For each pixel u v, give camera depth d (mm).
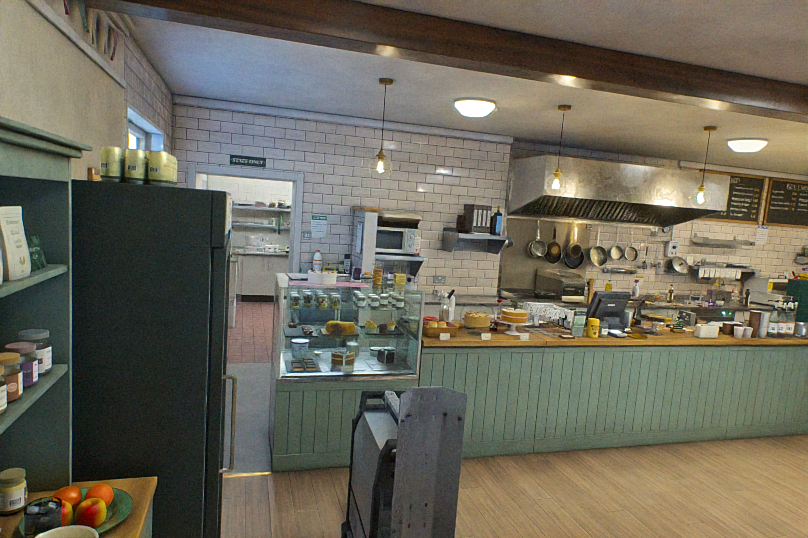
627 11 2271
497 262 6122
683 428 4565
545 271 6367
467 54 2547
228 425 4250
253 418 4420
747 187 7332
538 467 3917
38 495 1582
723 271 7020
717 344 4509
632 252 6888
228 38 3068
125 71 3037
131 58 3178
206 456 1854
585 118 4632
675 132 4993
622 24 2420
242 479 3449
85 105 2316
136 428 1765
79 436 1718
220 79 4150
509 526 3142
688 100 3048
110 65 2706
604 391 4271
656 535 3165
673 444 4523
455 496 2078
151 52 3504
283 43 3085
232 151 5136
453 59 2571
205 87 4499
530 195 5601
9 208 1232
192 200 1718
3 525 1434
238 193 9688
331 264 5566
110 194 1648
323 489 3398
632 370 4323
